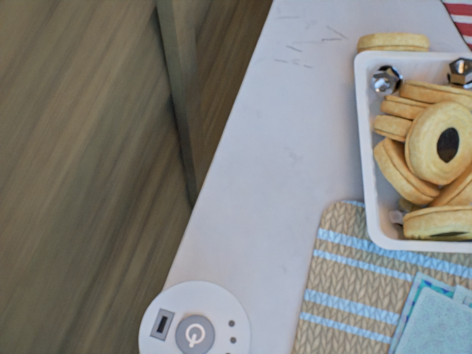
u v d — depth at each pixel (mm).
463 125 401
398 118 430
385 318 407
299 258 429
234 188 451
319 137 470
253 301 415
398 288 416
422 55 454
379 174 453
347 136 471
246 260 427
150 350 301
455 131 403
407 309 408
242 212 443
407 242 383
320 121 476
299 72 496
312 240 434
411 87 430
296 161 461
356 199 448
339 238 430
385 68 445
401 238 430
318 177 456
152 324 306
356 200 448
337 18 519
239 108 480
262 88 489
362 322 406
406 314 406
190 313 309
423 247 382
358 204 442
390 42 445
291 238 435
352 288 415
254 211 443
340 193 450
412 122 423
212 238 434
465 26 513
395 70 441
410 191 400
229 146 466
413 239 405
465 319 399
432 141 392
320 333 402
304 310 408
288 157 462
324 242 429
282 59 501
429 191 406
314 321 405
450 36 513
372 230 386
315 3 526
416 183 399
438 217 362
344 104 483
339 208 440
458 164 408
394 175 401
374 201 396
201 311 309
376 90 446
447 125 396
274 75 494
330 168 459
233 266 425
